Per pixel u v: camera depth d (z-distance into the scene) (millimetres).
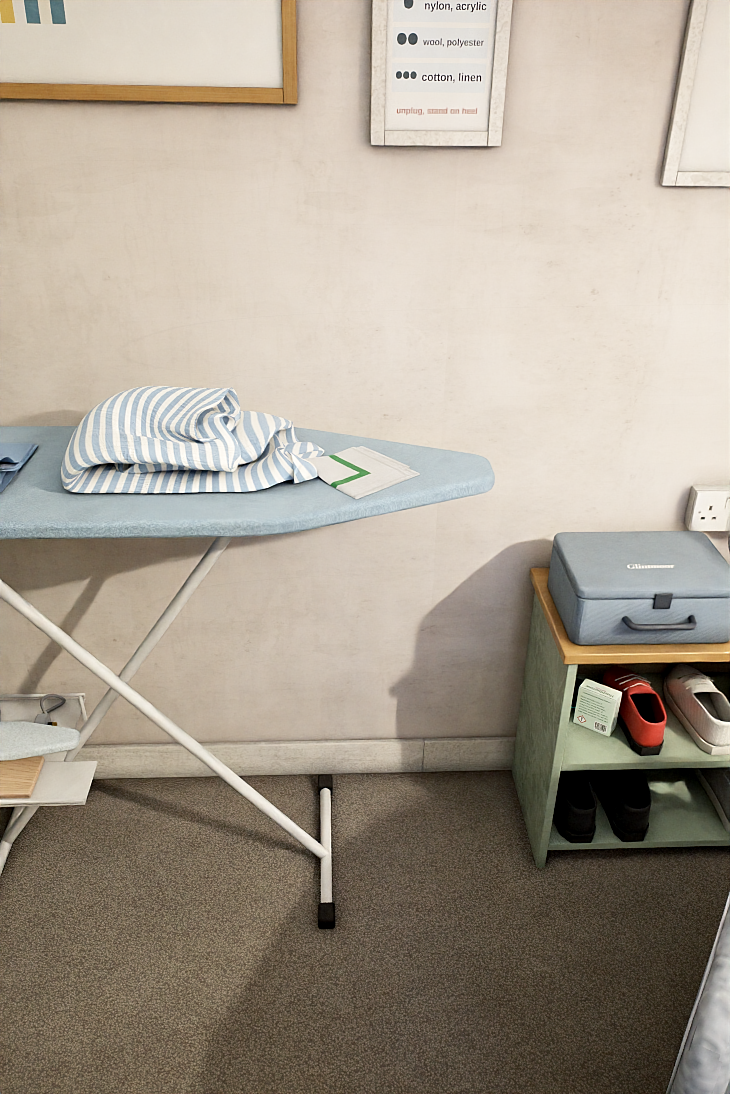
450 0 1345
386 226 1518
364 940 1736
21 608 1541
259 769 2106
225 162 1458
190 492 1376
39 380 1628
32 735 1627
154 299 1564
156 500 1361
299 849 1927
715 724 1745
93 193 1473
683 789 1999
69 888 1833
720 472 1779
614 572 1616
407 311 1592
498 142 1441
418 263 1551
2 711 1843
